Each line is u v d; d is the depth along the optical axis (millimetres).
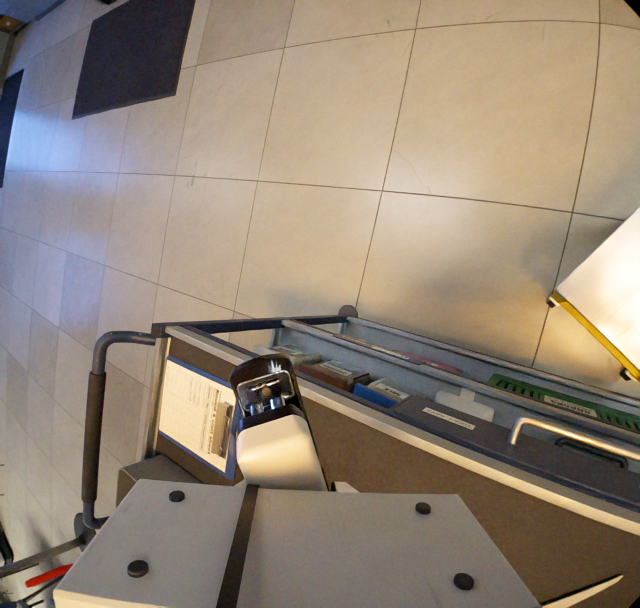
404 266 1420
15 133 3881
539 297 1169
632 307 427
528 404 676
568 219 1117
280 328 1023
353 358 904
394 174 1439
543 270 1161
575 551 356
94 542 111
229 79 1939
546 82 1133
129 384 2464
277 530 128
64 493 3134
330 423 527
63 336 3035
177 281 2171
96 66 2783
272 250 1777
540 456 436
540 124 1151
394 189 1440
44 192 3300
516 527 392
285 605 95
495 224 1241
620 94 1011
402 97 1417
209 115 2022
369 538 126
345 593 100
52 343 3170
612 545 335
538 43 1137
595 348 1077
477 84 1258
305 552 117
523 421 454
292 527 130
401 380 837
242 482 198
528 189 1181
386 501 150
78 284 2871
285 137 1731
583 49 1059
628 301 430
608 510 332
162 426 738
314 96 1641
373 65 1480
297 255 1696
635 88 982
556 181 1133
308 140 1660
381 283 1472
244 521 128
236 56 1912
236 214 1906
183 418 701
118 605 89
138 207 2397
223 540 120
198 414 677
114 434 2588
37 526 3607
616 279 438
